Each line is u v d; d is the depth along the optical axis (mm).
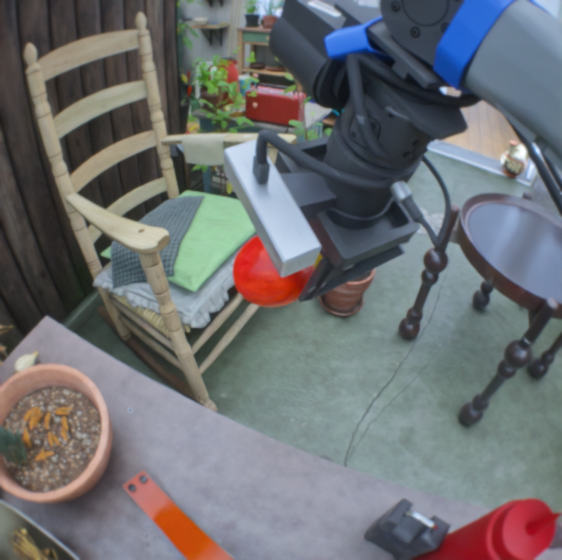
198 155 1247
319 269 293
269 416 1244
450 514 334
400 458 1137
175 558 294
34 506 304
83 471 304
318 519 337
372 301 1651
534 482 1023
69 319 1391
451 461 1120
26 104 898
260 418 1237
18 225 1036
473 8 118
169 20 1296
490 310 1638
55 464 301
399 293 1694
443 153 2871
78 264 1373
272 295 340
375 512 342
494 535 182
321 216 269
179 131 1685
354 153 229
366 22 173
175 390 1291
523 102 124
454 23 129
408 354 1452
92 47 921
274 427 1215
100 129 1236
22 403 345
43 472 293
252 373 1366
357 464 1125
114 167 1386
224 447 393
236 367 1380
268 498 353
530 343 912
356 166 228
